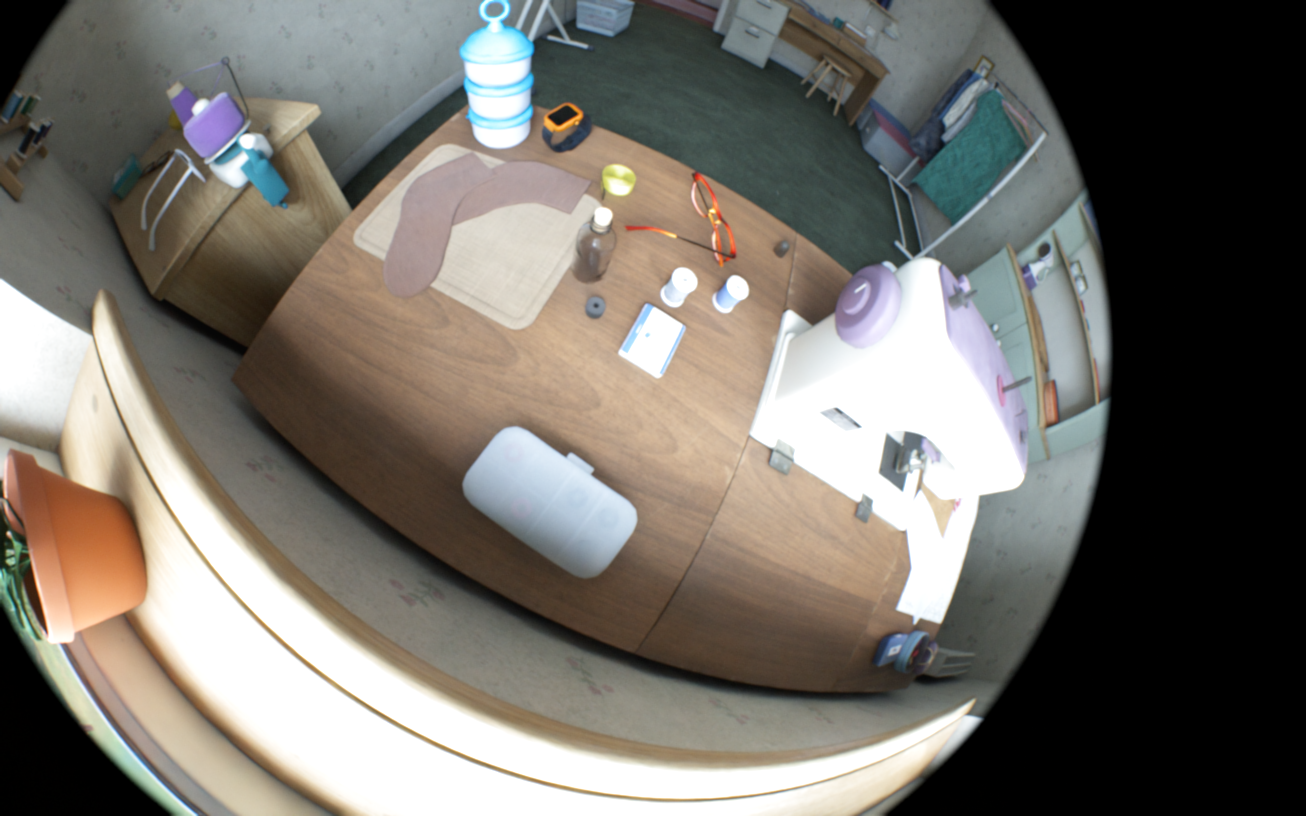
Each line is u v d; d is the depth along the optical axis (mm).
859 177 1561
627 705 189
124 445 125
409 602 225
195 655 89
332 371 360
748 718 182
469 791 78
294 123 425
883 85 1440
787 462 325
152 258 351
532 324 377
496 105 383
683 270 355
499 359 365
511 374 361
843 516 304
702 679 279
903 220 1478
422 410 349
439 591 274
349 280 395
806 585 281
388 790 73
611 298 388
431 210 414
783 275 405
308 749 78
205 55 478
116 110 314
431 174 439
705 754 91
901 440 327
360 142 1328
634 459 335
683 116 1576
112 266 290
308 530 232
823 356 274
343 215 677
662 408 350
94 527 72
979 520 489
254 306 568
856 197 1483
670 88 1674
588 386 357
